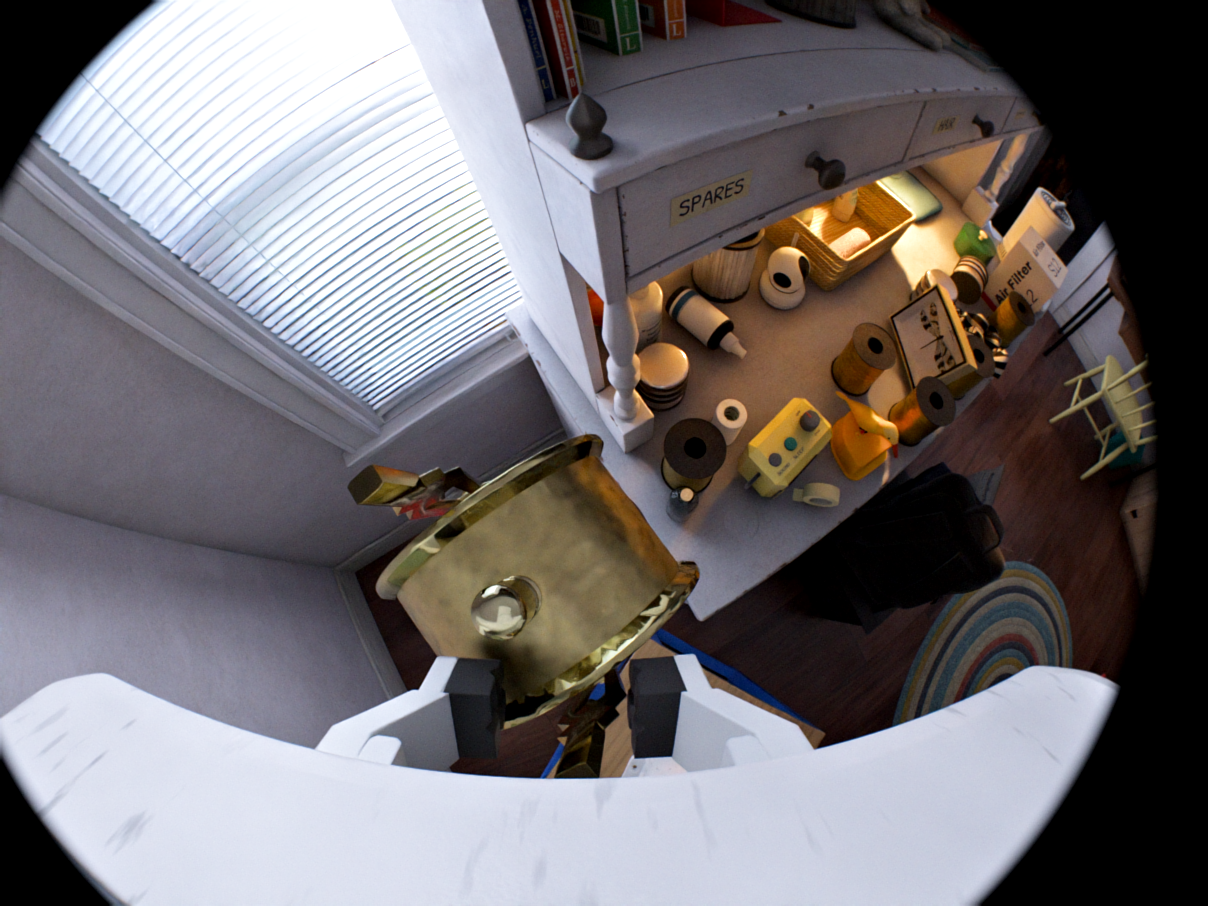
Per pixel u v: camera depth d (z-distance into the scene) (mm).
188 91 253
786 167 254
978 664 1089
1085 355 1134
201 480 795
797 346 661
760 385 658
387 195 549
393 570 105
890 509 777
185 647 757
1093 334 1018
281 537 1189
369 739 63
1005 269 496
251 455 836
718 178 243
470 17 161
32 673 338
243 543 1096
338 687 1208
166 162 301
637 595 103
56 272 273
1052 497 1135
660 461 660
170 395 583
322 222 526
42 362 349
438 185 581
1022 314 479
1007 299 502
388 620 1620
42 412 399
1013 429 1268
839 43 213
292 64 304
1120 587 841
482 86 229
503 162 314
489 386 1081
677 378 602
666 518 636
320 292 632
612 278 293
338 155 452
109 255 322
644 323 592
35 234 215
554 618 98
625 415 584
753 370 667
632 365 469
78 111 161
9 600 350
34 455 429
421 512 111
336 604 1475
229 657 875
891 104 198
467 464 1429
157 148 282
